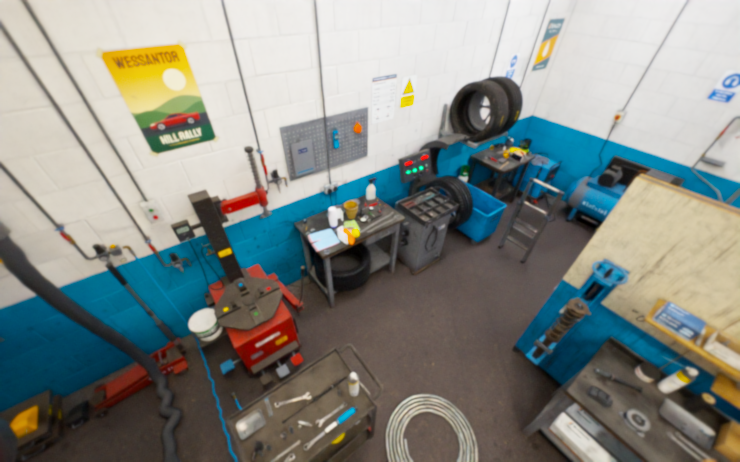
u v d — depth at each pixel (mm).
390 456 2310
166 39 1699
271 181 2548
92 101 1660
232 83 2019
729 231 1422
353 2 2198
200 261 2640
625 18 3544
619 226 1786
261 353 2578
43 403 2360
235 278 2761
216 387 2666
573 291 2194
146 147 1929
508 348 2997
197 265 2645
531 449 2361
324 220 3047
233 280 2760
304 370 1988
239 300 2518
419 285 3580
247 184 2500
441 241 3654
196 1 1686
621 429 1687
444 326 3170
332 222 2880
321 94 2449
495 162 4167
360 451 2330
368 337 3058
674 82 3431
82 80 1590
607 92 3951
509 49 3572
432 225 3282
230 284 2753
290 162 2607
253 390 2653
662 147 3733
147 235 2241
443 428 2459
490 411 2561
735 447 1628
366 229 2938
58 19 1430
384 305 3356
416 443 2377
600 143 4239
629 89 3764
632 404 1787
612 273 1777
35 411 2296
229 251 2553
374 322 3190
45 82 1516
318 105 2488
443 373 2797
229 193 2448
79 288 2160
